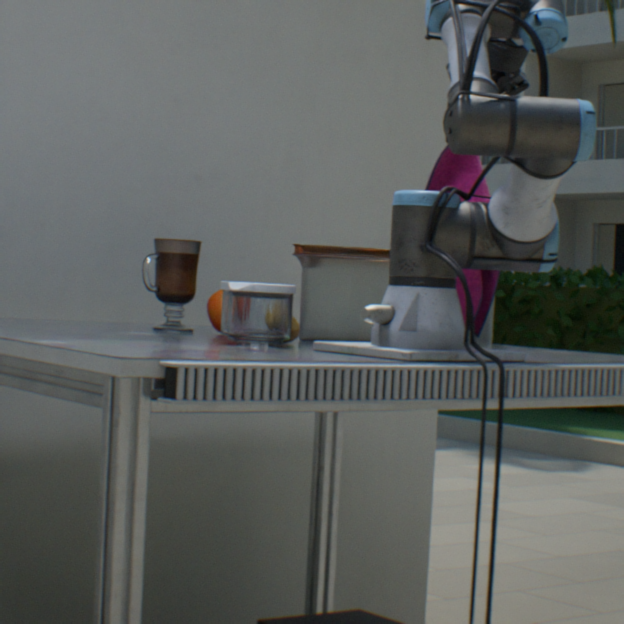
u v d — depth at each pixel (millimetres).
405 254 1998
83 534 2782
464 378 1882
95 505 2799
